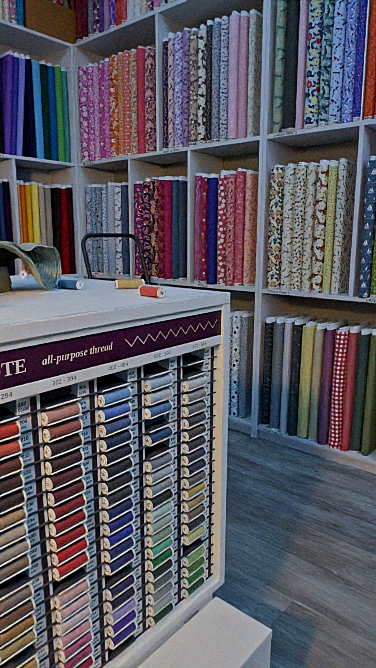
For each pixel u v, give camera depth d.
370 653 1.222
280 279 2.337
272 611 1.363
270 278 2.324
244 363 2.546
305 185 2.166
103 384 0.709
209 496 0.937
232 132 2.353
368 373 2.105
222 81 2.334
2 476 0.576
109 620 0.762
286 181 2.202
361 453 2.186
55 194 3.108
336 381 2.186
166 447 0.821
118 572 0.780
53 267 0.964
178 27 2.656
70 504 0.663
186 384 0.823
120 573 0.779
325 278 2.158
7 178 2.870
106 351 0.671
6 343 0.551
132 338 0.706
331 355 2.199
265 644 0.855
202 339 0.833
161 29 2.565
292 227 2.240
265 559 1.585
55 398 0.647
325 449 2.278
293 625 1.313
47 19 2.853
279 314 2.540
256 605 1.385
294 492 2.001
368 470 2.175
